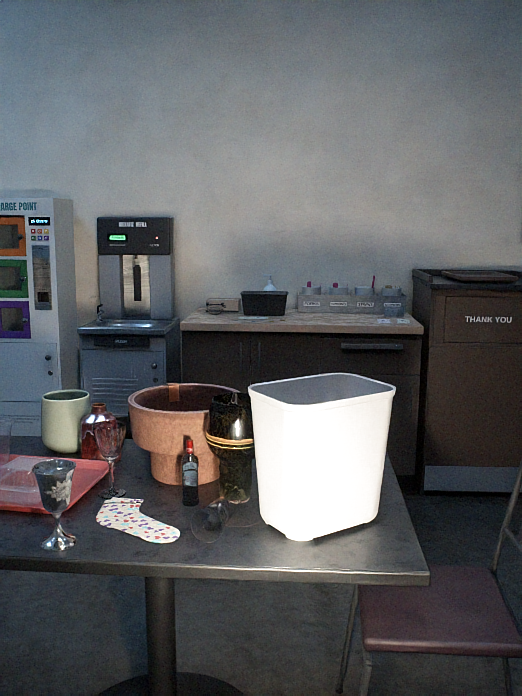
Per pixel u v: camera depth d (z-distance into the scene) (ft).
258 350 10.971
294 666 7.006
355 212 12.537
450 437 11.257
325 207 12.553
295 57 12.099
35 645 7.300
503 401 11.094
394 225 12.539
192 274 12.926
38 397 12.315
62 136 12.594
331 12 11.922
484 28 11.818
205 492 5.425
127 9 12.112
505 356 10.957
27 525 4.790
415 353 10.969
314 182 12.482
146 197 12.711
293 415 4.344
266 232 12.700
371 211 12.517
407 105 12.137
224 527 4.799
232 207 12.653
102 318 12.784
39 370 12.219
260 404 4.624
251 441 5.006
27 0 12.179
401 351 10.977
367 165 12.371
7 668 6.900
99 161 12.639
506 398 11.082
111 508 5.058
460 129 12.158
